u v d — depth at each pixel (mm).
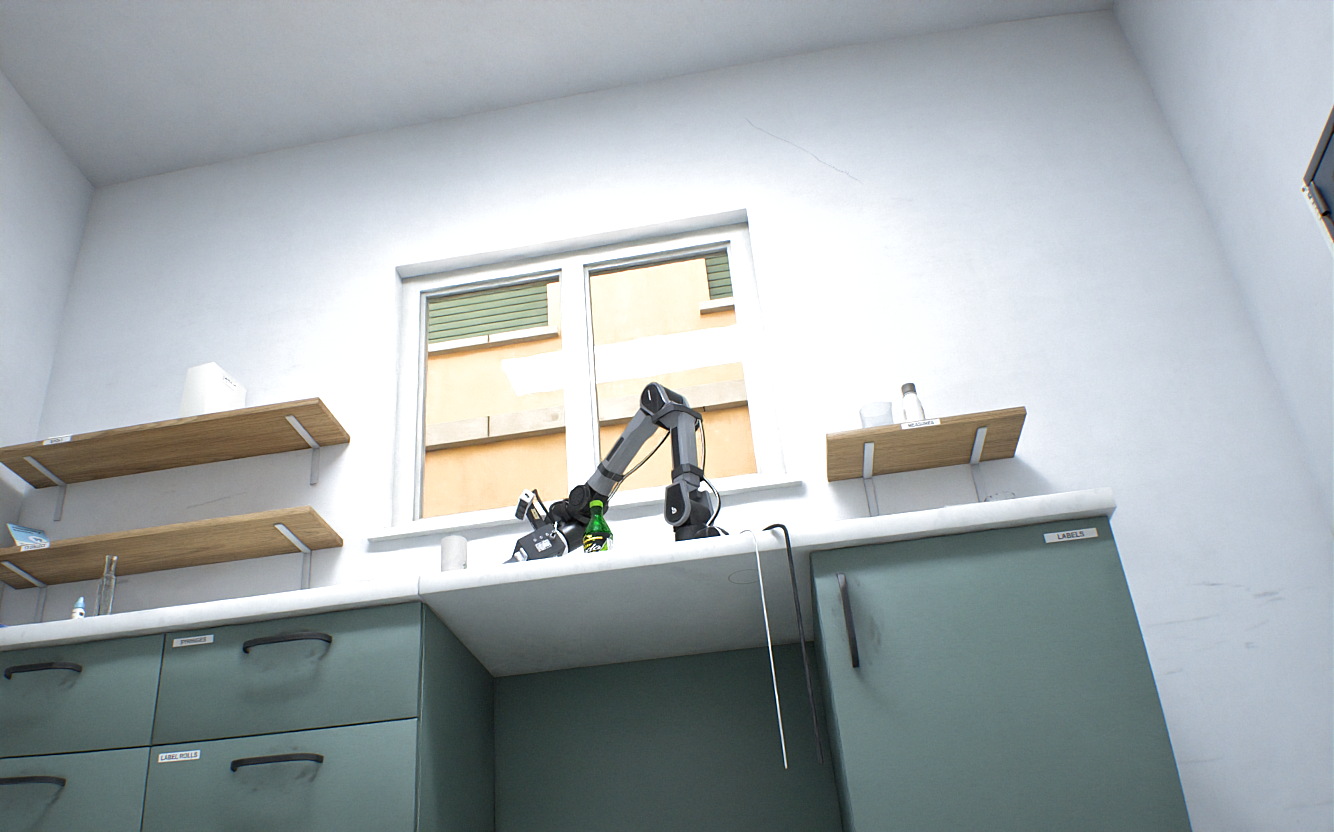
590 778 2244
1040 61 3006
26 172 3113
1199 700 2149
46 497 2922
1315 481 2298
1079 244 2701
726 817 2159
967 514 1832
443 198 3167
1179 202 2707
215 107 3223
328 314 3040
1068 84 2949
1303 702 2102
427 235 3111
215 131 3306
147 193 3415
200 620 2007
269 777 1861
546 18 3020
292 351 3001
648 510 2574
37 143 3180
